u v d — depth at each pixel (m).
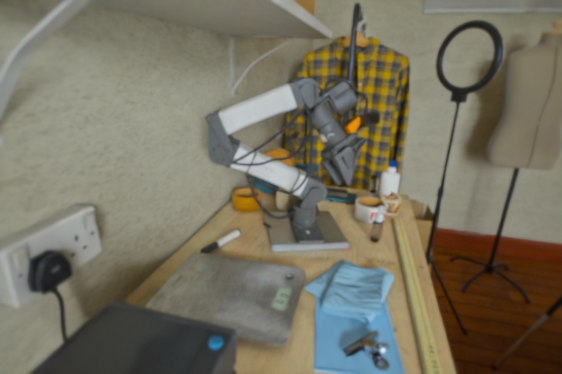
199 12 0.580
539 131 1.758
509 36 2.082
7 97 0.388
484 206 2.441
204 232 0.921
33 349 0.497
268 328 0.562
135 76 0.644
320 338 0.574
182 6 0.522
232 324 0.568
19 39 0.428
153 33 0.681
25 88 0.442
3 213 0.433
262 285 0.671
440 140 2.376
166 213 0.802
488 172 2.361
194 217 0.942
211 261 0.746
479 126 2.284
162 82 0.729
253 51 1.246
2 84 0.369
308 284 0.709
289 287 0.667
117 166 0.624
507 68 1.777
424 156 2.439
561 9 1.956
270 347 0.554
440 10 2.110
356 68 1.525
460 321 1.730
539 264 2.385
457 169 2.408
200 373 0.358
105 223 0.611
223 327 0.420
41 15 0.452
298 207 0.894
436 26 2.165
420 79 2.286
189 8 0.539
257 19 0.650
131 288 0.705
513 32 2.070
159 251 0.791
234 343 0.419
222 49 0.994
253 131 1.348
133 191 0.676
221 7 0.520
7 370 0.462
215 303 0.617
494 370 1.525
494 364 1.533
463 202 2.470
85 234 0.525
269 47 1.427
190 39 0.818
